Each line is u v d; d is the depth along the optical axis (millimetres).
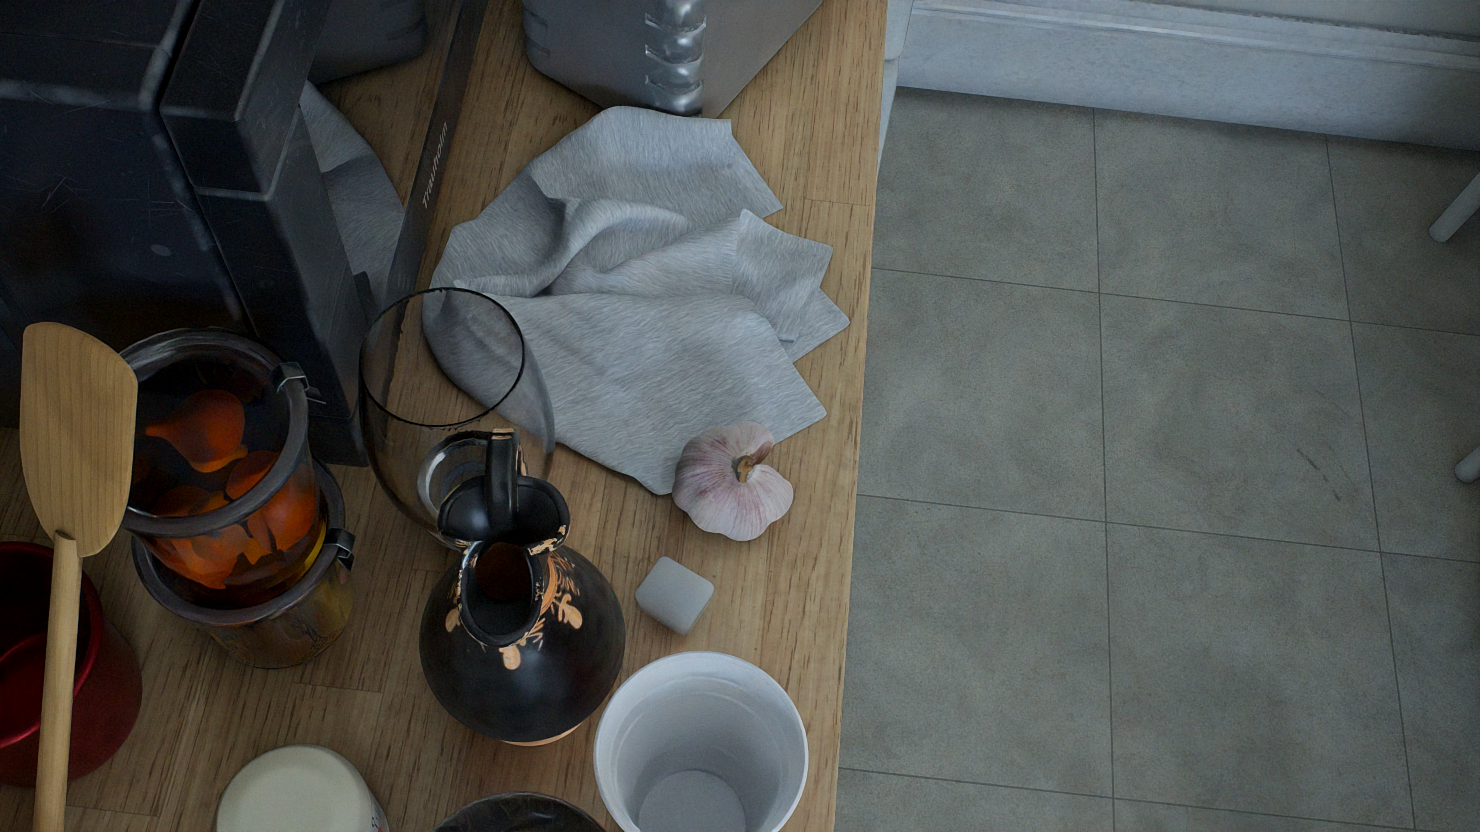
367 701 659
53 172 517
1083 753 1597
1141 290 1908
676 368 740
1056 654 1653
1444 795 1591
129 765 640
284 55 516
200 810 632
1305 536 1741
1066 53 1976
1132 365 1850
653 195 805
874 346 1846
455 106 797
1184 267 1930
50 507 516
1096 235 1949
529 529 552
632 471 715
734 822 638
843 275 788
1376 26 1904
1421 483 1785
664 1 722
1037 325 1873
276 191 524
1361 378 1857
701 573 698
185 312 591
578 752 653
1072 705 1624
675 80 768
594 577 606
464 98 837
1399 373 1863
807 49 868
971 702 1620
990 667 1641
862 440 1778
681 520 711
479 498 547
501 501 536
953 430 1791
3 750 579
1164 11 1911
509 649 566
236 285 570
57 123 492
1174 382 1840
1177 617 1682
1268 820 1569
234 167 504
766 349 753
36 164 514
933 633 1658
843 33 875
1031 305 1888
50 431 506
